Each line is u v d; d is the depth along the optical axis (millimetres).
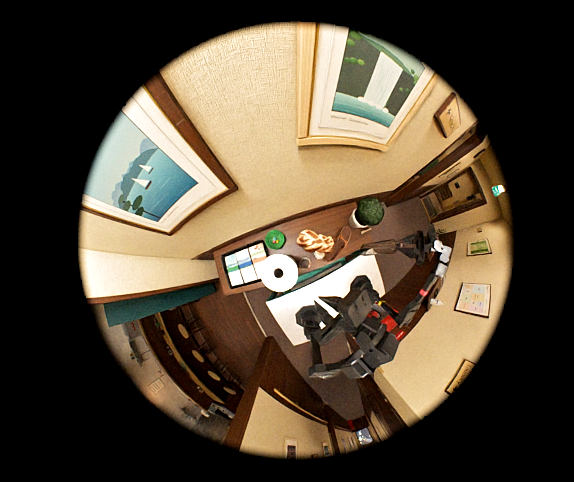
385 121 88
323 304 612
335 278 645
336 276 647
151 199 75
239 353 1067
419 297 173
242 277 597
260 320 1254
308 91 52
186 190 137
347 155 236
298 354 1118
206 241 440
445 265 103
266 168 222
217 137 90
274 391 349
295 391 513
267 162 204
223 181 182
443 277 462
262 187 290
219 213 305
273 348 984
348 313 98
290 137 152
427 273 868
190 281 467
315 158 235
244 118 81
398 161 259
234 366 952
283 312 600
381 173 364
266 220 541
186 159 82
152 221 112
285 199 413
